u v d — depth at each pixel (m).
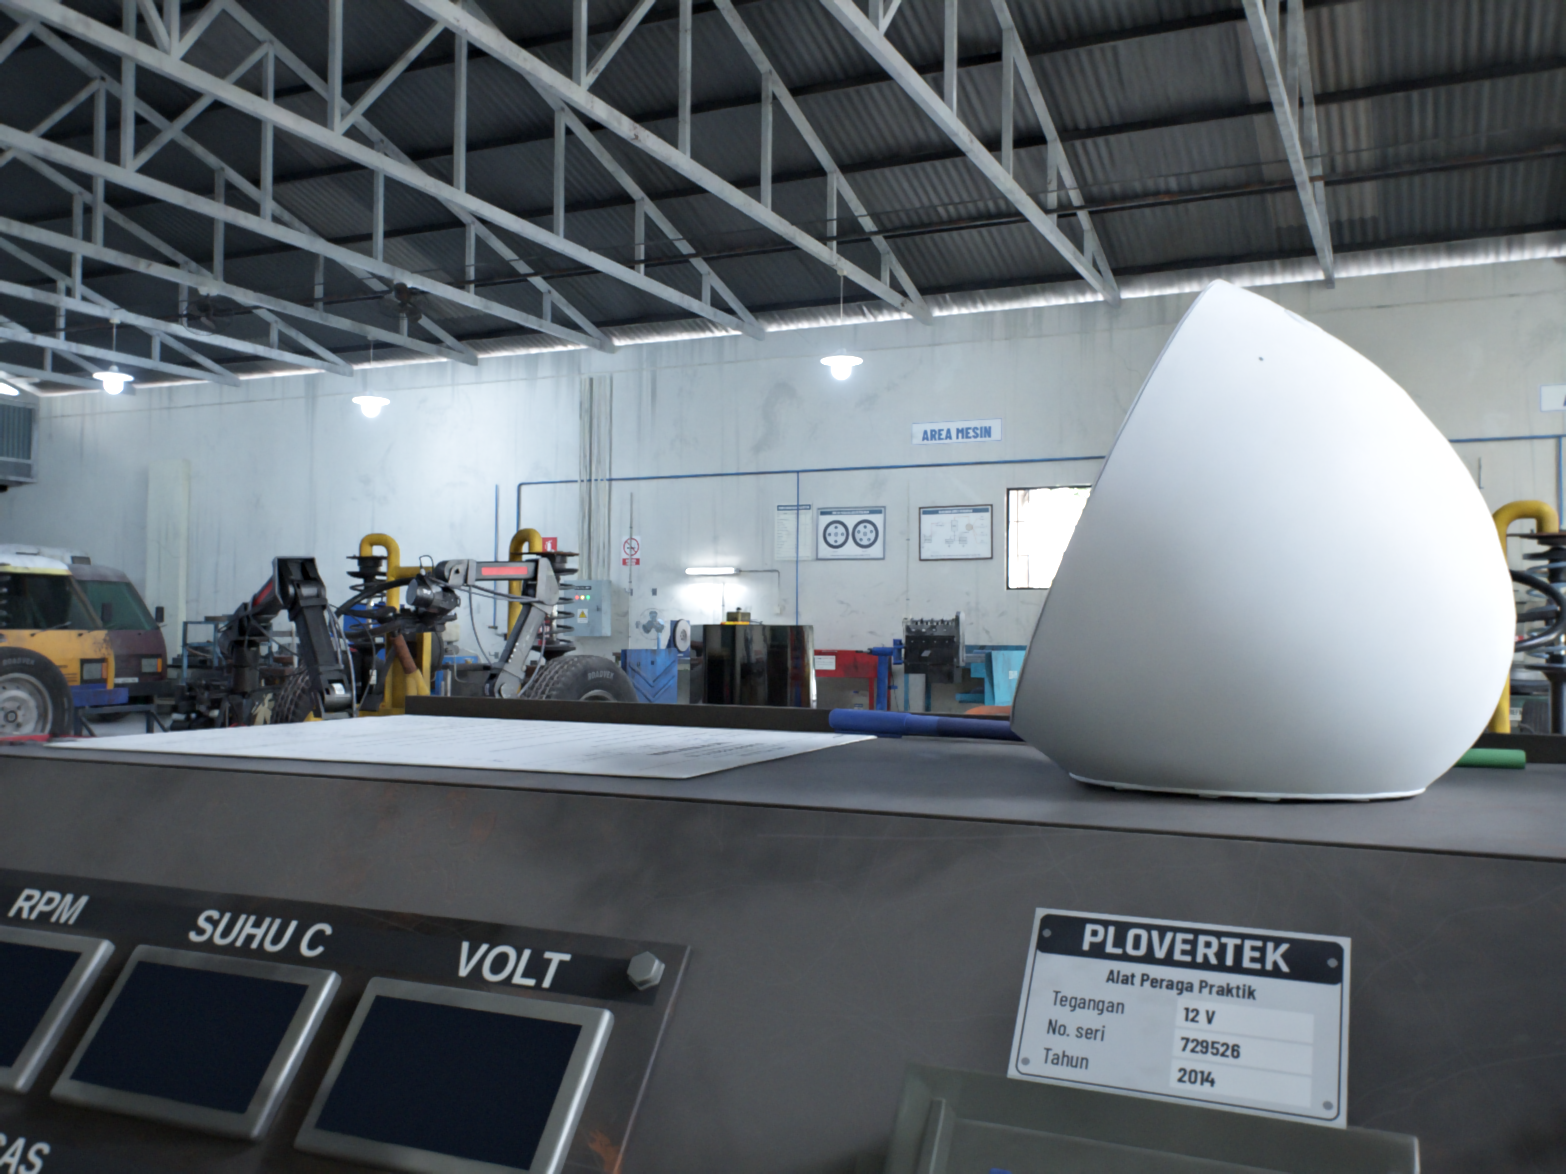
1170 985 0.336
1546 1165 0.287
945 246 12.836
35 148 9.088
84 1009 0.444
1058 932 0.354
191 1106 0.397
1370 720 0.405
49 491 19.246
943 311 14.001
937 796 0.435
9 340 17.617
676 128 11.598
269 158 10.899
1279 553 0.394
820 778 0.486
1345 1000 0.320
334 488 17.106
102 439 18.845
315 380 17.296
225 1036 0.409
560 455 15.722
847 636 14.163
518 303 15.033
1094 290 13.253
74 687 13.402
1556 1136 0.289
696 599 14.918
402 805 0.462
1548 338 11.614
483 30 7.305
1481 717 0.426
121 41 7.491
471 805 0.451
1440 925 0.325
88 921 0.469
